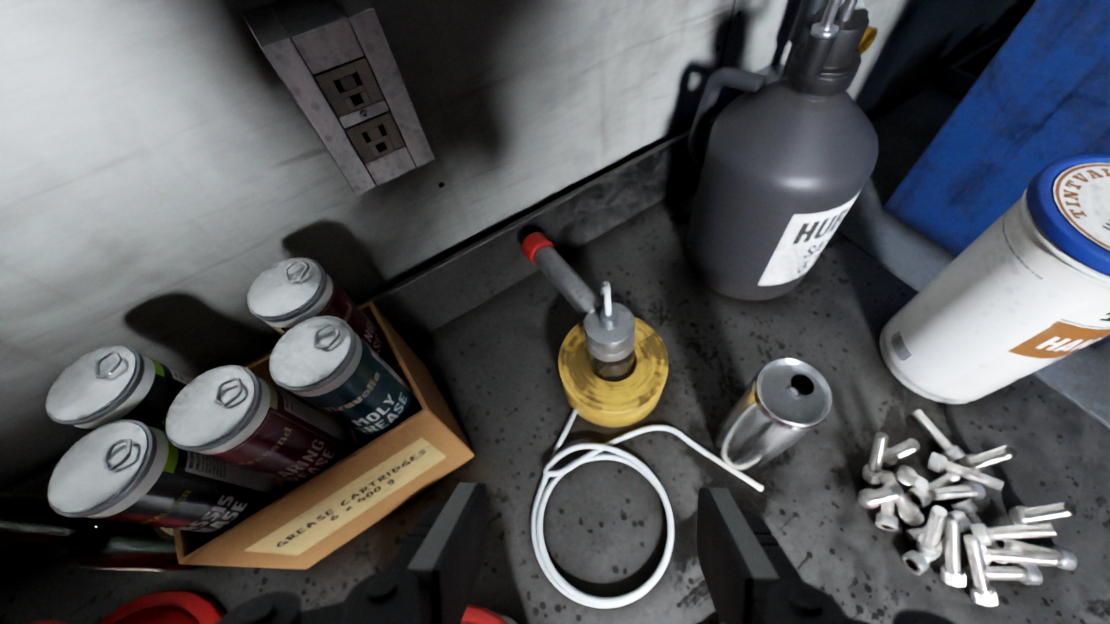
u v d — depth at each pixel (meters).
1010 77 0.542
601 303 0.434
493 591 0.412
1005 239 0.355
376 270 0.486
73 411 0.267
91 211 0.305
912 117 0.891
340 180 0.392
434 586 0.086
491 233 0.550
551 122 0.484
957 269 0.407
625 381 0.462
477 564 0.114
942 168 0.655
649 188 0.627
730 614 0.093
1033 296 0.343
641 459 0.468
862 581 0.402
